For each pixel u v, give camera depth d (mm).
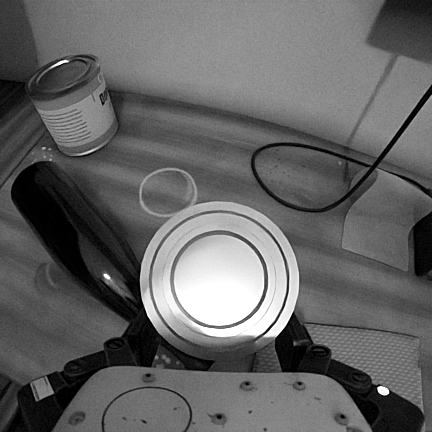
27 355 232
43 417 74
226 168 353
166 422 62
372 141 359
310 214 321
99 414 63
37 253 289
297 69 311
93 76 284
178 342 131
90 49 376
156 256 146
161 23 309
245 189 337
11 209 319
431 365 231
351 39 249
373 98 300
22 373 223
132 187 336
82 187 336
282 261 143
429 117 285
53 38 370
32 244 295
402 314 259
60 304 261
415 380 221
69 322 253
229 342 133
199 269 142
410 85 264
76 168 353
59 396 87
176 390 77
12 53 424
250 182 343
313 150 375
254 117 410
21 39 388
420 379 221
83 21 330
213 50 327
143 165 354
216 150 369
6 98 455
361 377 93
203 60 346
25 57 424
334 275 283
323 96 331
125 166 353
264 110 391
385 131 334
